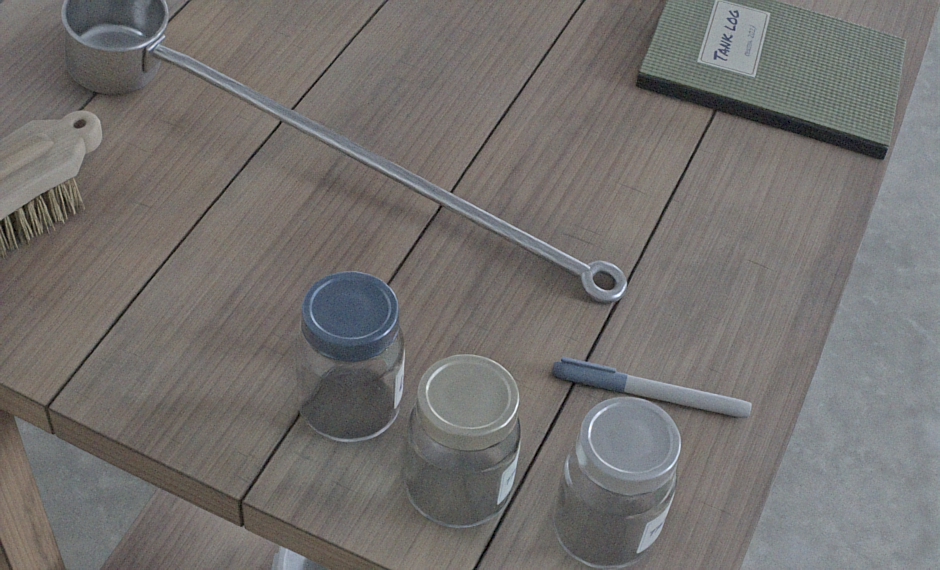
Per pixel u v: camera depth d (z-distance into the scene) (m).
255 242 0.989
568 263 0.983
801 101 1.118
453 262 0.991
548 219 1.027
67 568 1.735
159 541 1.532
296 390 0.906
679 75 1.125
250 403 0.896
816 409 2.009
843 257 1.027
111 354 0.912
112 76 1.055
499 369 0.807
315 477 0.864
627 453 0.776
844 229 1.047
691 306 0.983
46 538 1.352
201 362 0.915
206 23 1.146
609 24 1.187
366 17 1.166
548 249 0.987
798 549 1.848
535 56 1.150
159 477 0.874
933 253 2.243
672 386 0.919
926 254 2.240
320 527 0.840
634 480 0.764
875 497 1.913
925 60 2.587
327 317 0.824
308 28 1.151
